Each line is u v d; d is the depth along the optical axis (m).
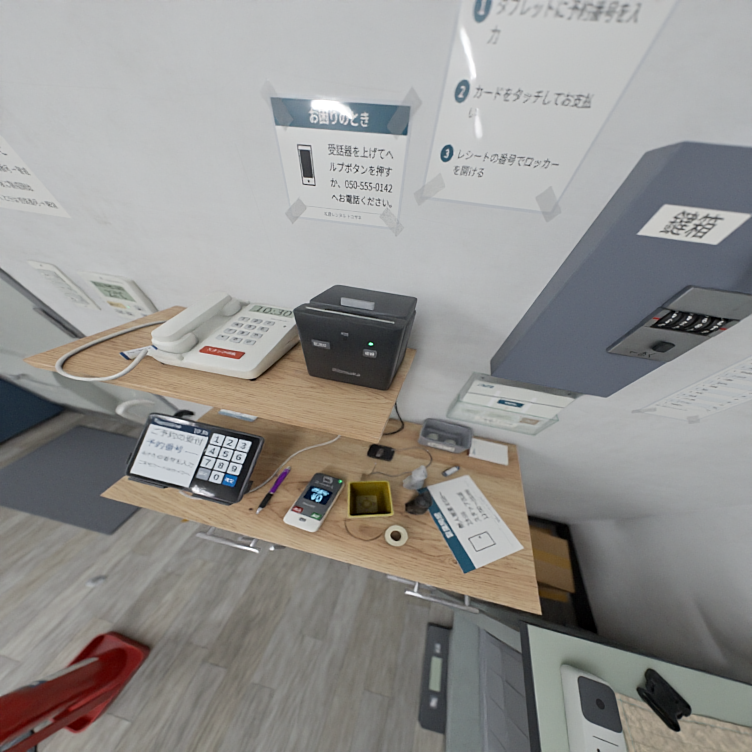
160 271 0.461
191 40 0.223
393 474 0.585
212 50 0.225
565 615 1.076
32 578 1.005
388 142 0.249
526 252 0.304
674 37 0.174
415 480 0.516
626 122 0.208
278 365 0.375
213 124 0.268
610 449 0.626
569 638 0.461
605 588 1.004
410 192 0.280
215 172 0.306
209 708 0.805
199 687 0.835
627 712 0.397
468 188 0.265
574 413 0.539
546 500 1.062
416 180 0.270
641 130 0.210
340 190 0.292
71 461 1.389
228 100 0.250
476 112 0.221
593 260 0.251
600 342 0.325
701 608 0.726
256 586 1.052
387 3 0.187
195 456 0.457
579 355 0.349
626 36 0.177
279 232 0.351
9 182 0.378
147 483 0.458
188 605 0.987
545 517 1.290
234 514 0.485
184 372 0.342
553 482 0.882
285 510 0.499
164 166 0.313
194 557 1.109
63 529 1.144
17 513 1.175
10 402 1.395
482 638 0.848
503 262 0.319
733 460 0.554
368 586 1.089
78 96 0.274
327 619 0.994
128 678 0.815
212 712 0.800
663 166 0.190
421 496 0.451
